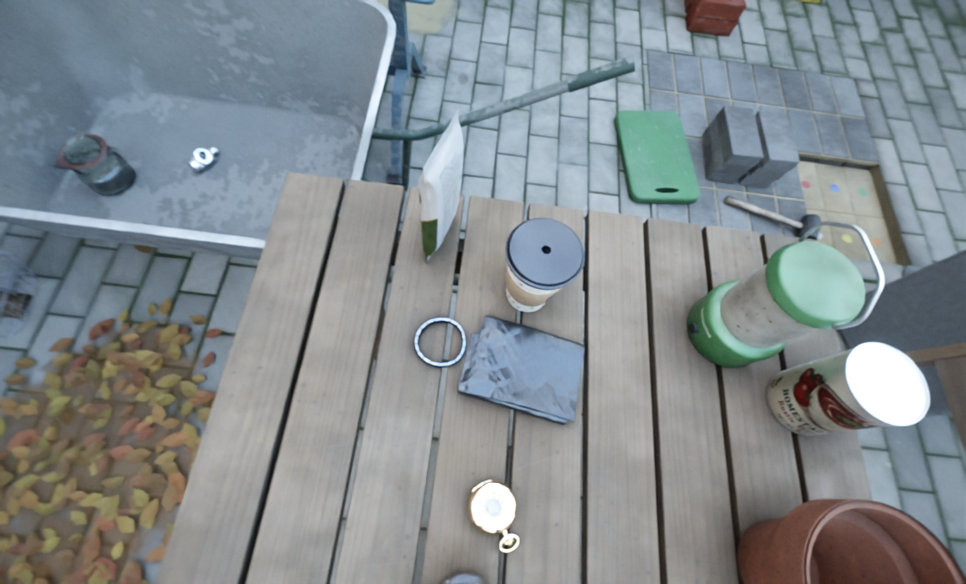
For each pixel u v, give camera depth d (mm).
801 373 483
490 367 501
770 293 422
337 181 593
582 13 1859
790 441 508
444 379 1243
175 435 1125
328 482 456
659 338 543
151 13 968
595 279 567
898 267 1498
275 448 472
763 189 1578
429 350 516
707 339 512
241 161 1053
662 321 552
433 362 502
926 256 1522
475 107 1621
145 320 1242
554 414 481
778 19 1938
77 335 1218
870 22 1977
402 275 549
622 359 529
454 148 423
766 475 492
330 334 515
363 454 469
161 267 1304
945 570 358
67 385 1151
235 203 1010
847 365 424
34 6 937
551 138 1593
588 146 1600
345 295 534
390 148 1526
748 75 1790
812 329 423
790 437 509
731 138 1455
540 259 444
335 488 455
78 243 1316
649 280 577
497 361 505
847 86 1810
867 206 1640
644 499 473
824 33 1927
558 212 601
